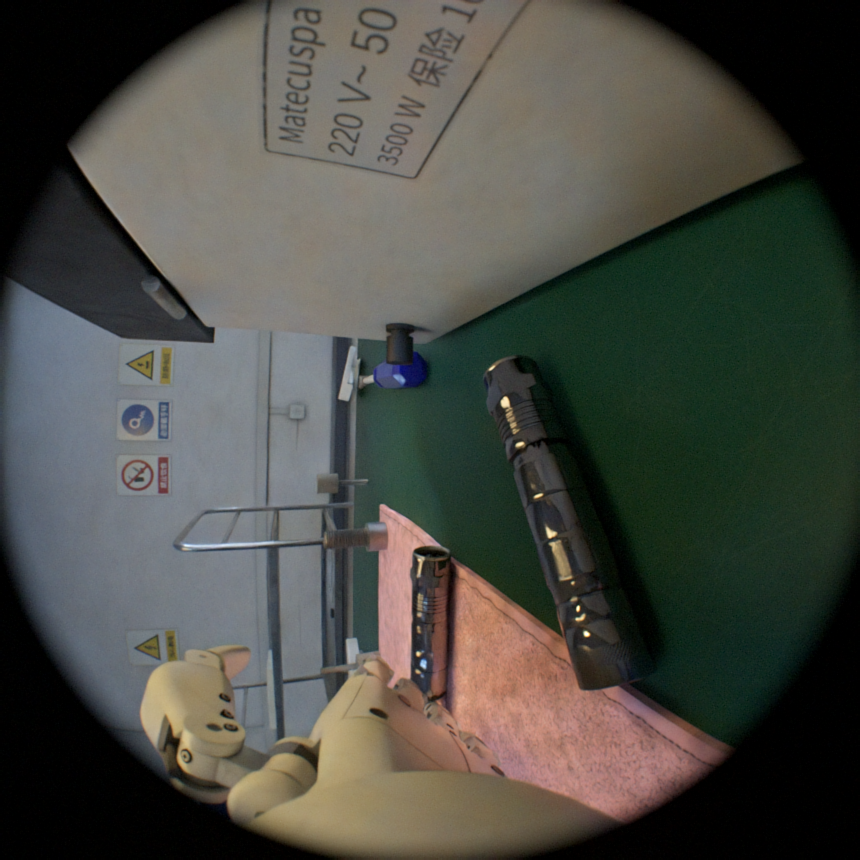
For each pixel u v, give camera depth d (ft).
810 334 0.259
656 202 0.308
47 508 6.346
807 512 0.258
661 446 0.391
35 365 6.290
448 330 0.814
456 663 0.810
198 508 7.341
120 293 0.560
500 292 0.566
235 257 0.445
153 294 0.505
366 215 0.353
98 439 6.717
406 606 1.153
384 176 0.290
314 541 4.345
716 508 0.332
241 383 7.642
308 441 8.085
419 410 1.123
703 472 0.346
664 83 0.183
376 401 1.665
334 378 8.225
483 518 0.748
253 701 7.596
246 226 0.369
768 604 0.279
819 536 0.247
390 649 1.319
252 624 7.646
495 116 0.225
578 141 0.243
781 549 0.275
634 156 0.252
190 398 7.311
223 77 0.187
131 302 0.610
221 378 7.512
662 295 0.391
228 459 7.548
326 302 0.631
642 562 0.406
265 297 0.604
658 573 0.386
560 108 0.214
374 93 0.206
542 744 0.520
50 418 6.400
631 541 0.422
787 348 0.277
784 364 0.279
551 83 0.195
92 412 6.682
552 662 0.516
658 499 0.392
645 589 0.400
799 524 0.263
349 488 8.373
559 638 0.518
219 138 0.239
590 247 0.406
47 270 0.438
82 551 6.562
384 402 1.528
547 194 0.310
